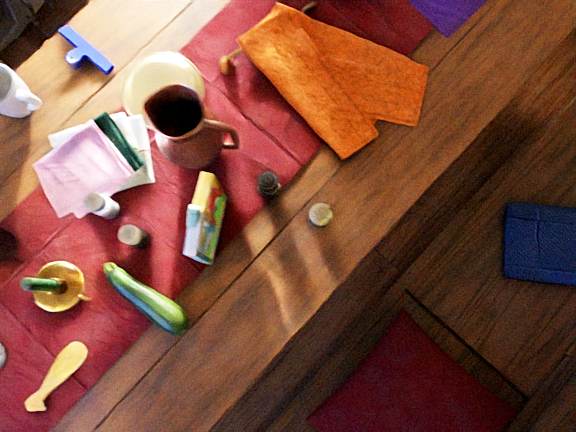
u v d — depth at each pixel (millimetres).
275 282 970
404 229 1748
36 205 989
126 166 984
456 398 1143
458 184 1775
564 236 1242
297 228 988
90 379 937
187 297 965
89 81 1036
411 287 1258
